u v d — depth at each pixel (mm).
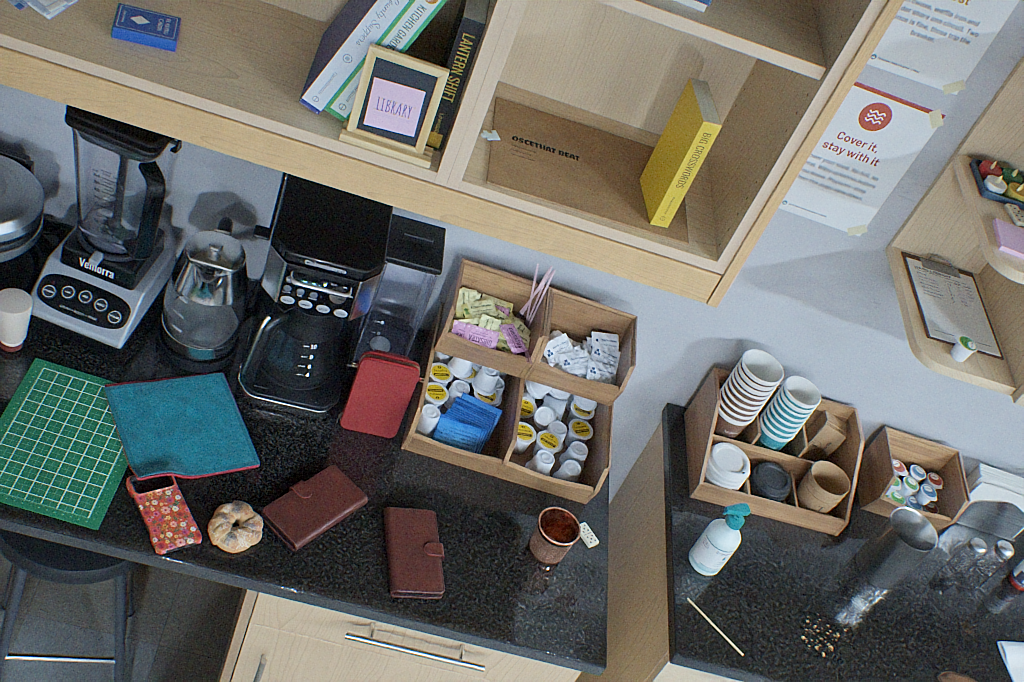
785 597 2273
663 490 2440
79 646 2710
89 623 2755
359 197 2043
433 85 1710
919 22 1908
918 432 2558
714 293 1908
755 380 2311
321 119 1784
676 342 2423
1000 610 2443
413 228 2119
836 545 2413
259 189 2224
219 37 1840
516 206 1822
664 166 1855
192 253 2034
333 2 1941
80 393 2053
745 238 1832
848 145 2074
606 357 2278
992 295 2173
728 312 2358
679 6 1621
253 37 1870
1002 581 2504
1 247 2008
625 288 2333
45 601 2756
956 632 2359
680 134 1814
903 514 2361
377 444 2197
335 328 2111
